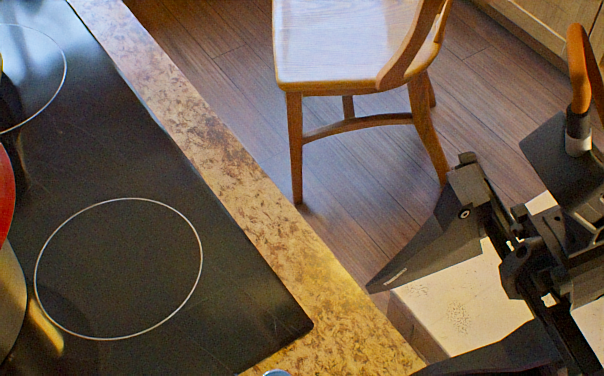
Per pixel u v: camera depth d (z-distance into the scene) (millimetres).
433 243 428
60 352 642
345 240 1836
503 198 1914
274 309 667
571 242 386
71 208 740
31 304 672
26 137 801
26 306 671
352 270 1782
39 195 751
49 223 729
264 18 2377
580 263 383
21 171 771
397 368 636
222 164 781
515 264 397
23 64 874
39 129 808
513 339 373
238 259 701
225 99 2149
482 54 2261
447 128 2070
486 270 682
